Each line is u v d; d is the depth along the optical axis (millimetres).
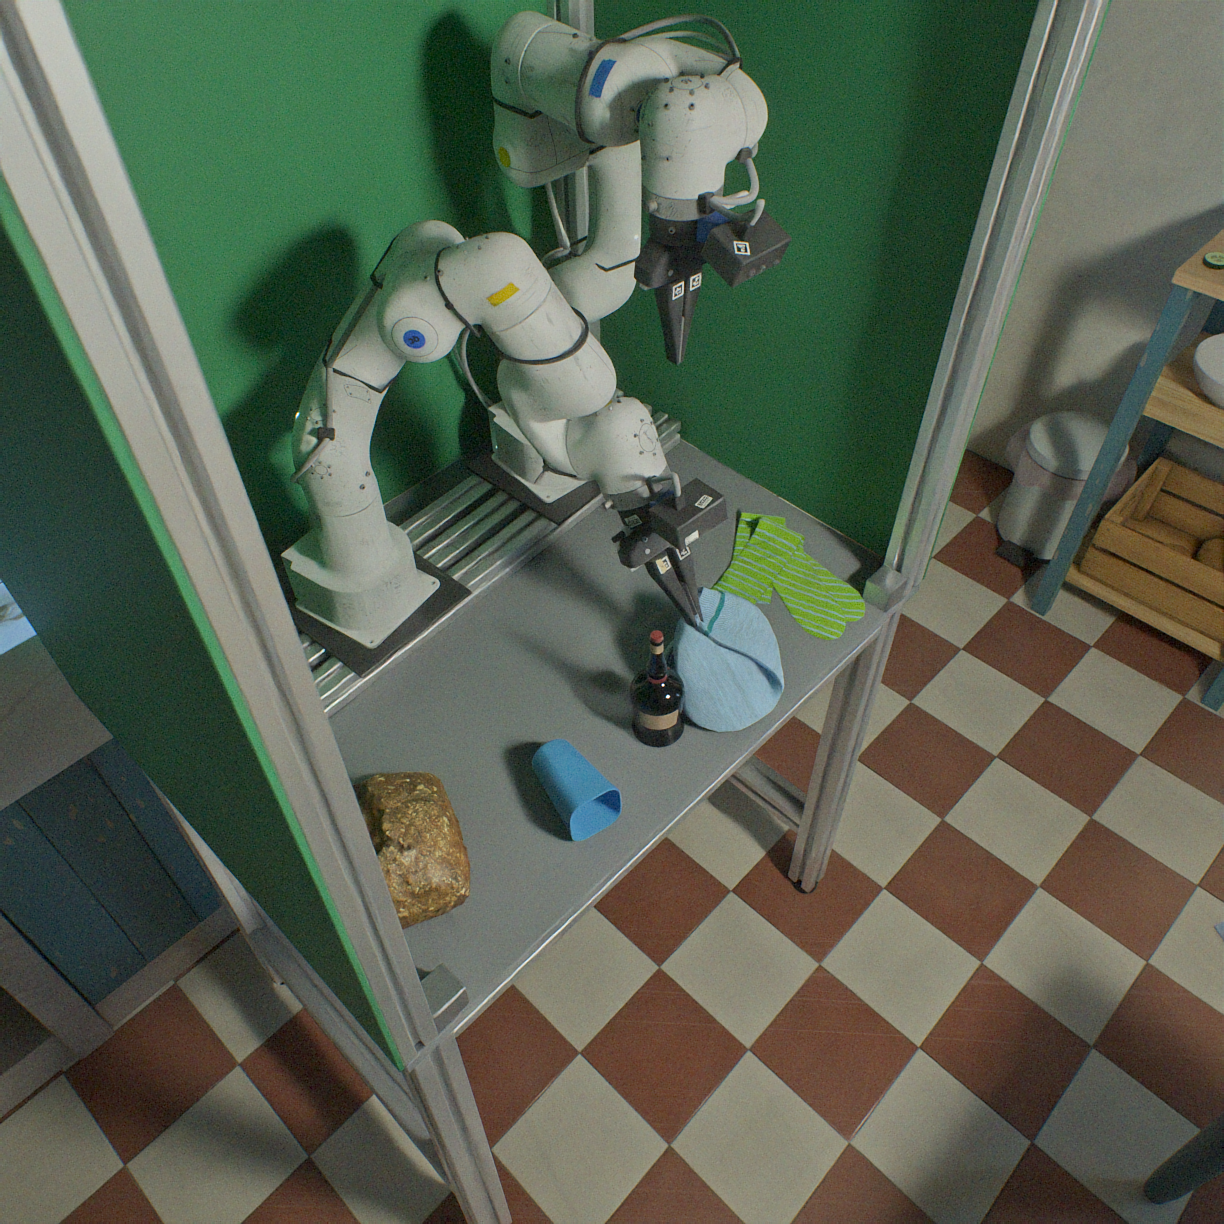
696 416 1526
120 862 1625
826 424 1348
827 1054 1790
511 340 986
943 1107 1735
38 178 359
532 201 1397
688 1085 1760
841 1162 1683
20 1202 1674
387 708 1256
